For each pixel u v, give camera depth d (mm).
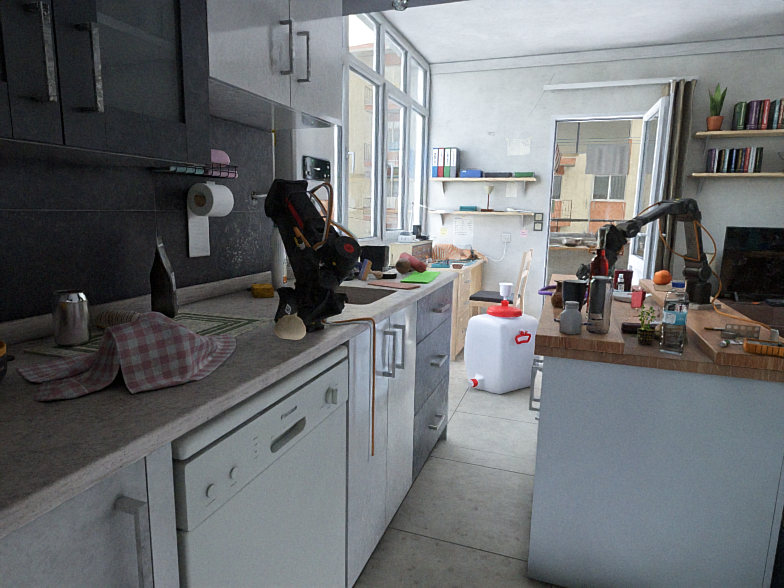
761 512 1377
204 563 811
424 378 2093
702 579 1456
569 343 1457
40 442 629
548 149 4660
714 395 1373
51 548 561
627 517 1503
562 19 3673
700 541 1442
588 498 1534
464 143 4914
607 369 1458
